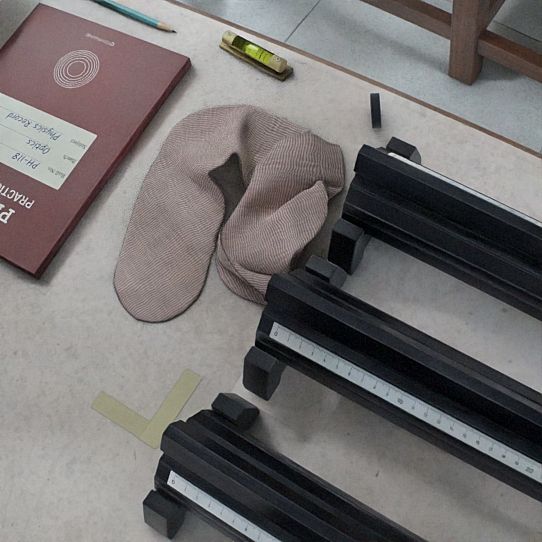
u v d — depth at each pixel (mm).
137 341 712
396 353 591
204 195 758
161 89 804
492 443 583
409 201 660
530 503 619
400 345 591
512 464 580
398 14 1804
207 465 572
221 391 686
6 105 820
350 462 650
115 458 672
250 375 660
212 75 820
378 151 655
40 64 837
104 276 741
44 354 717
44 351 718
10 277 752
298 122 785
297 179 738
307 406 672
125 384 697
